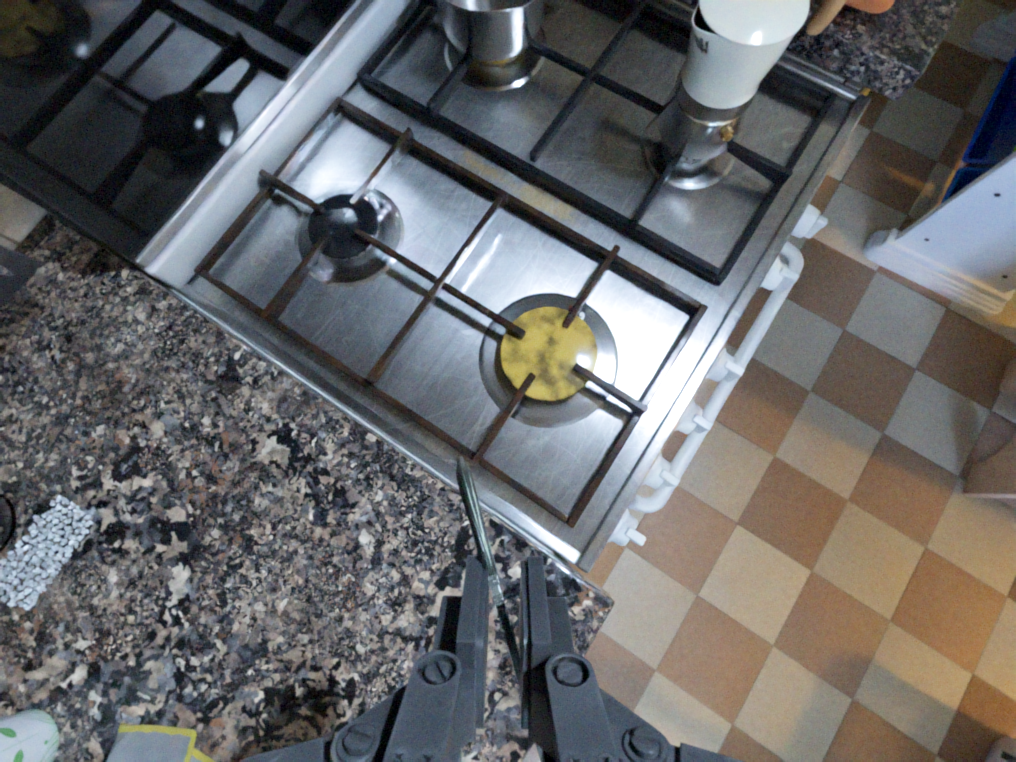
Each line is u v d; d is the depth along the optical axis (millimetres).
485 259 558
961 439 1309
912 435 1317
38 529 456
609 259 515
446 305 548
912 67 531
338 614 436
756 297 1418
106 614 445
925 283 1390
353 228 546
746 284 532
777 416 1343
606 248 555
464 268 557
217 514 460
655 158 574
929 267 1362
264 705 423
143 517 462
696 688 1209
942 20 542
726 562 1269
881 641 1215
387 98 611
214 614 441
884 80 554
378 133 600
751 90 459
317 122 586
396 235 567
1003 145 1411
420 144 574
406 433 519
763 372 1371
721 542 1279
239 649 434
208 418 480
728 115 480
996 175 1074
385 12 597
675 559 1275
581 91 561
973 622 1214
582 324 512
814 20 456
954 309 1386
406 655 427
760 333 685
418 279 556
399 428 521
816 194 1480
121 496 467
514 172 581
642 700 1209
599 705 117
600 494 497
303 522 455
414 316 510
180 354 496
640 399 516
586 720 113
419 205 577
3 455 481
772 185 563
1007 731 1162
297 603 440
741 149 536
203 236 549
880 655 1208
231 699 425
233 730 420
